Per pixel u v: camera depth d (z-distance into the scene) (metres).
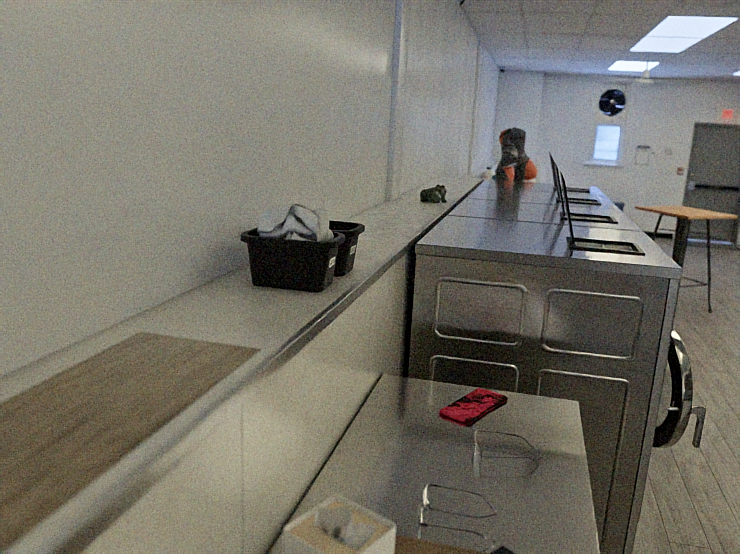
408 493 1.356
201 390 0.939
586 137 11.337
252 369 1.031
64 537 0.597
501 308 2.174
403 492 1.359
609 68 9.673
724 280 8.179
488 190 4.223
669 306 2.033
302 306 1.393
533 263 2.112
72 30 1.022
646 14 5.275
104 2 1.089
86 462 0.729
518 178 5.868
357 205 2.846
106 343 1.112
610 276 2.061
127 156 1.201
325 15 2.182
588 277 2.079
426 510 1.264
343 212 2.644
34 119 0.965
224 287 1.516
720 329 6.032
